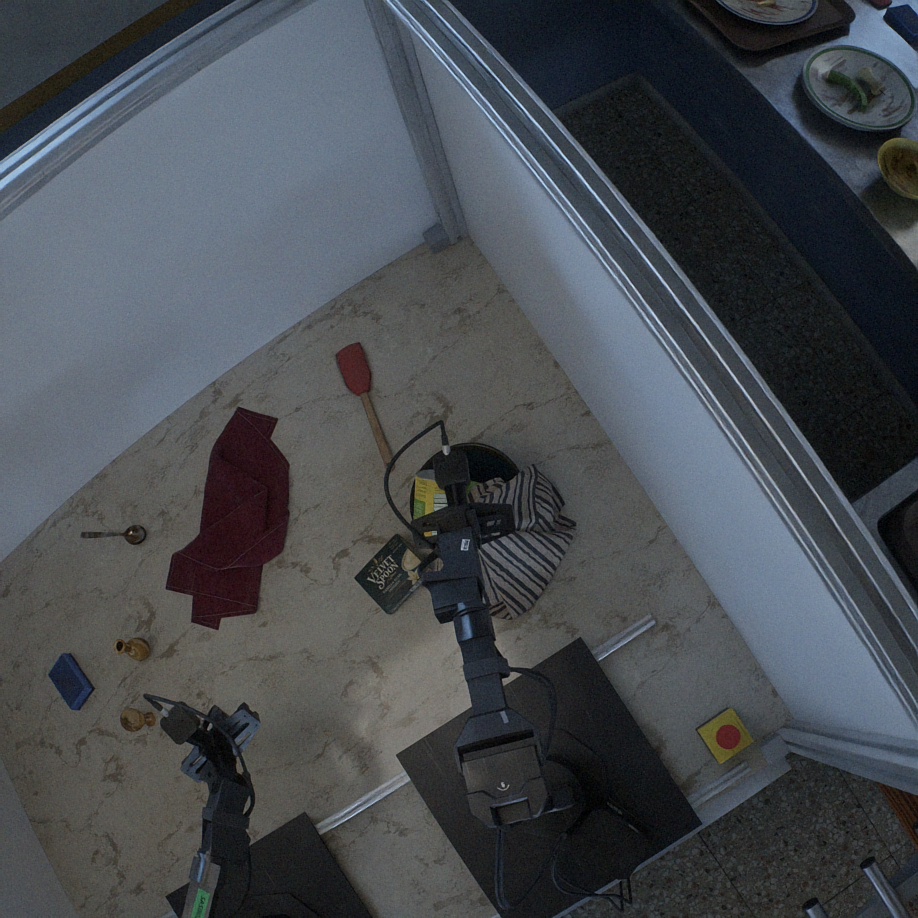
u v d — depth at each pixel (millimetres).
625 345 982
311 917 1304
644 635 1412
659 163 2360
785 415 661
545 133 705
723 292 2290
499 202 1121
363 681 1403
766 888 2042
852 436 2223
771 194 2170
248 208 1129
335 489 1455
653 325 699
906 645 641
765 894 2040
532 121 711
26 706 1395
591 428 1467
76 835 1355
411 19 740
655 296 677
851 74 1386
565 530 1419
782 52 1415
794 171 1982
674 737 1385
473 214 1357
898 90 1374
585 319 1088
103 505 1457
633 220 689
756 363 2256
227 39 768
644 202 2338
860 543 644
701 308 675
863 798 2075
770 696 1394
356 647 1412
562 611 1419
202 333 1334
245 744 1124
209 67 819
